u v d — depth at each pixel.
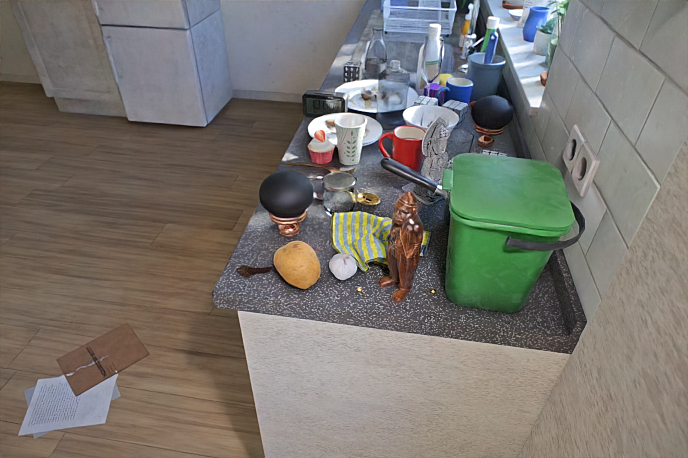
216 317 1.955
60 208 2.570
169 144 3.178
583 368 0.718
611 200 0.684
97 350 1.810
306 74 3.624
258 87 3.755
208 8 3.161
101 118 3.499
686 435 0.465
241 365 1.767
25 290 2.070
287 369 0.920
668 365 0.506
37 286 2.090
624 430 0.581
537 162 0.768
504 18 1.789
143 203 2.616
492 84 1.435
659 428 0.510
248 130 3.360
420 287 0.827
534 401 0.856
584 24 0.871
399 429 0.990
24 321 1.928
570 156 0.859
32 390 1.669
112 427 1.566
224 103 3.608
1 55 3.951
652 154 0.585
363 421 0.993
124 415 1.601
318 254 0.896
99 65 3.221
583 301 0.745
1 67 4.023
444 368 0.839
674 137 0.541
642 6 0.653
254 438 1.540
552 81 1.032
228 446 1.518
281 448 1.128
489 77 1.419
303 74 3.628
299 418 1.028
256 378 0.958
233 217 2.518
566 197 0.691
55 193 2.688
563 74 0.963
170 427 1.568
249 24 3.460
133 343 1.837
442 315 0.775
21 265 2.199
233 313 1.973
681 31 0.549
